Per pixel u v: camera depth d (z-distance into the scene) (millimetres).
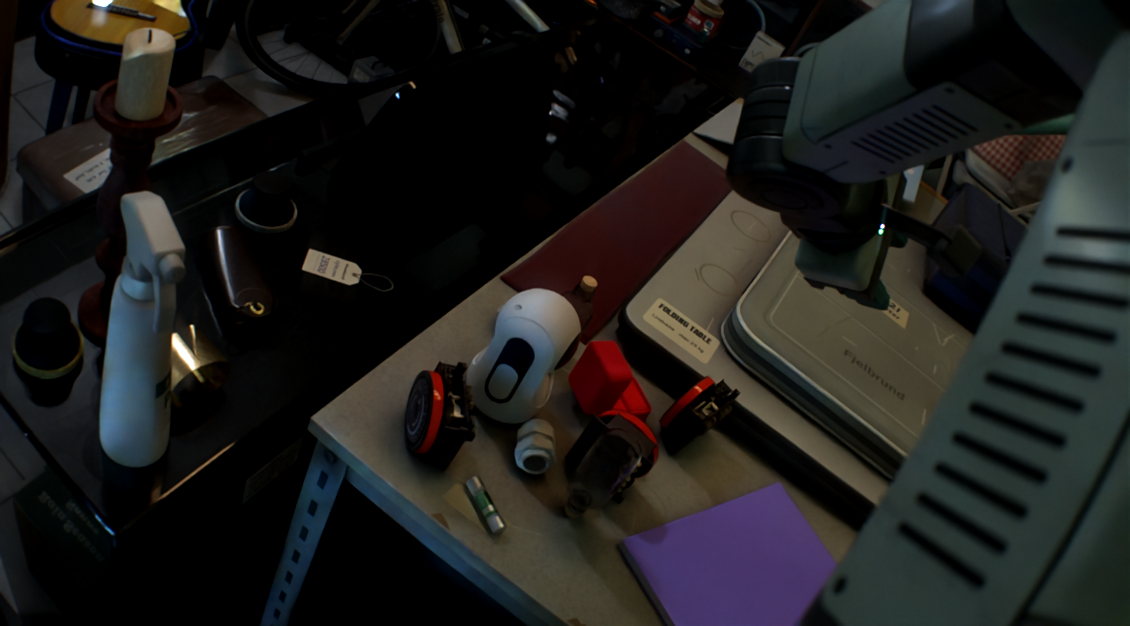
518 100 1292
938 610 133
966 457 149
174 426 646
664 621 697
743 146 445
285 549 844
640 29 2341
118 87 535
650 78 1585
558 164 1200
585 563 711
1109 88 156
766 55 2418
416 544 1174
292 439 812
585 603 681
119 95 536
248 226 839
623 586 709
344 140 1001
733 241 1137
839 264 534
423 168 1054
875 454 897
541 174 1161
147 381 544
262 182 835
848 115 355
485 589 709
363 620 1117
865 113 345
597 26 1218
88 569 644
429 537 713
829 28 2292
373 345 812
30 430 575
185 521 690
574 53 1282
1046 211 162
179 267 459
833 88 367
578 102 1374
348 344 795
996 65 264
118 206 592
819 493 904
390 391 759
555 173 1178
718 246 1109
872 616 149
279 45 2937
